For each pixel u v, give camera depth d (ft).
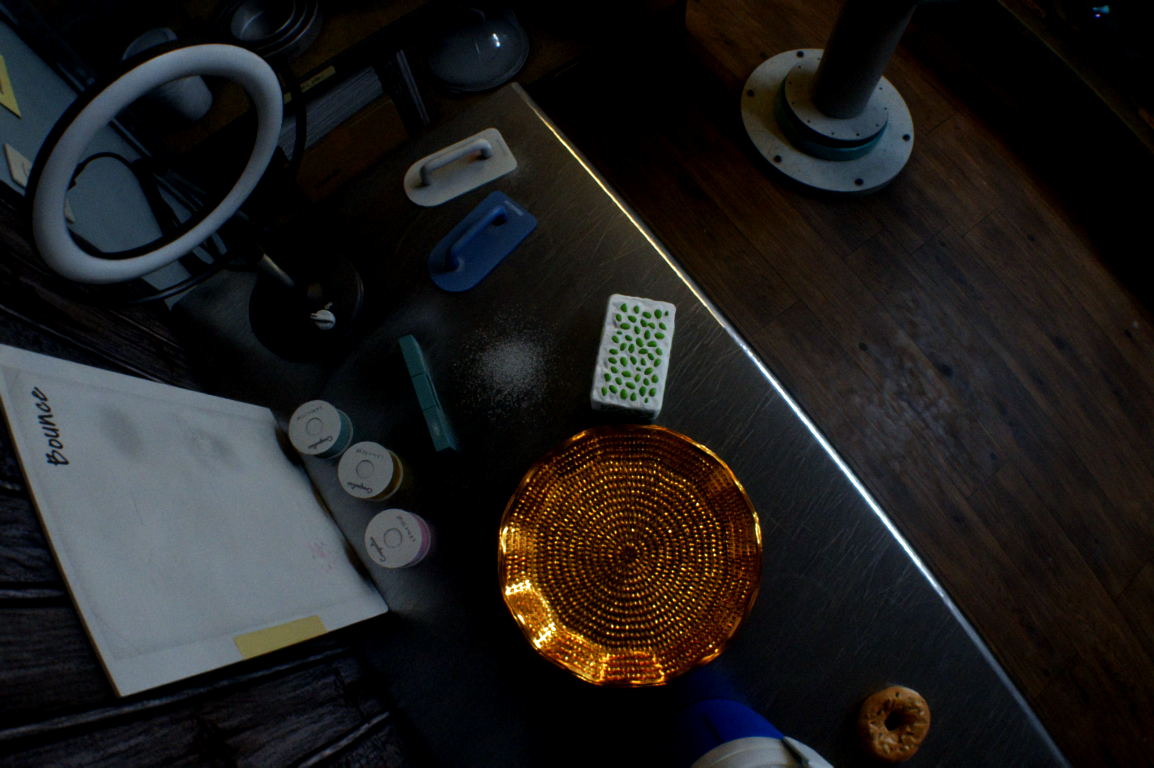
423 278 2.814
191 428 2.069
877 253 5.925
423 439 2.623
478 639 2.407
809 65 5.994
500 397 2.658
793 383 5.620
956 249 5.913
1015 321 5.696
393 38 4.659
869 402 5.547
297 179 5.393
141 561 1.486
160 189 4.082
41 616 1.126
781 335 5.741
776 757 1.510
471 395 2.665
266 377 2.721
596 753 2.279
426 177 2.855
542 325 2.735
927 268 5.868
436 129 3.025
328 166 5.520
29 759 0.876
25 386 1.463
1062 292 5.759
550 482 2.535
